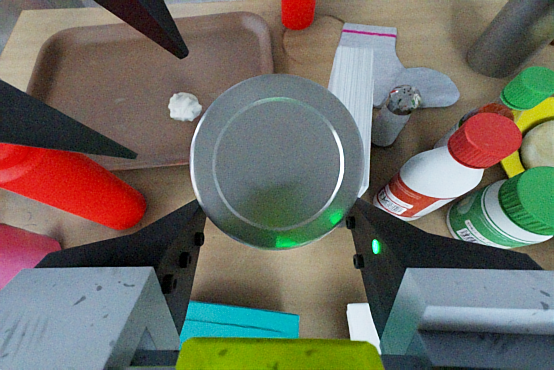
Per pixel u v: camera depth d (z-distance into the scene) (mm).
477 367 62
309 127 107
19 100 75
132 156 104
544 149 323
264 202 110
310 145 108
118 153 99
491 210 253
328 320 289
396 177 261
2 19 704
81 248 88
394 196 277
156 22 102
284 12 438
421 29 436
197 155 105
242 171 108
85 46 470
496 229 252
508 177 334
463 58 408
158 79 432
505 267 75
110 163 377
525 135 339
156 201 355
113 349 58
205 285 311
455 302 64
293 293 301
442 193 234
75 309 66
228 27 460
